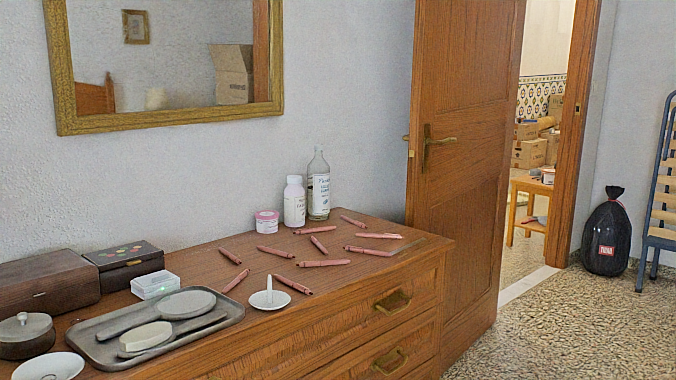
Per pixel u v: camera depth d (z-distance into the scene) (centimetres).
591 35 316.4
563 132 335.5
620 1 333.9
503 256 370.3
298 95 170.5
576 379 235.5
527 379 234.7
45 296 109.2
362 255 147.3
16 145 117.9
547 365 245.2
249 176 162.9
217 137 152.6
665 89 325.1
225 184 157.4
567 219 342.7
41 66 118.5
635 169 343.1
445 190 208.6
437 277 159.6
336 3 174.6
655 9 322.1
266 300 119.6
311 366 127.5
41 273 110.8
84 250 132.3
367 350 141.8
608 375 238.9
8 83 114.8
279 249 150.5
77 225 130.0
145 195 140.7
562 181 339.8
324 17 172.2
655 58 326.0
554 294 315.2
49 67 119.7
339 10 176.1
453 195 216.0
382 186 207.9
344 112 186.2
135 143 136.3
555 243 349.4
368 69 190.7
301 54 168.3
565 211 342.6
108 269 121.0
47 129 121.6
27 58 116.4
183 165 146.8
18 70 115.7
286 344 120.9
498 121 240.6
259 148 163.6
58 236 127.5
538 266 354.6
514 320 284.5
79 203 129.4
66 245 129.1
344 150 189.6
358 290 134.6
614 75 342.6
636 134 339.5
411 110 184.3
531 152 623.0
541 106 692.5
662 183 301.9
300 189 166.7
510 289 320.4
